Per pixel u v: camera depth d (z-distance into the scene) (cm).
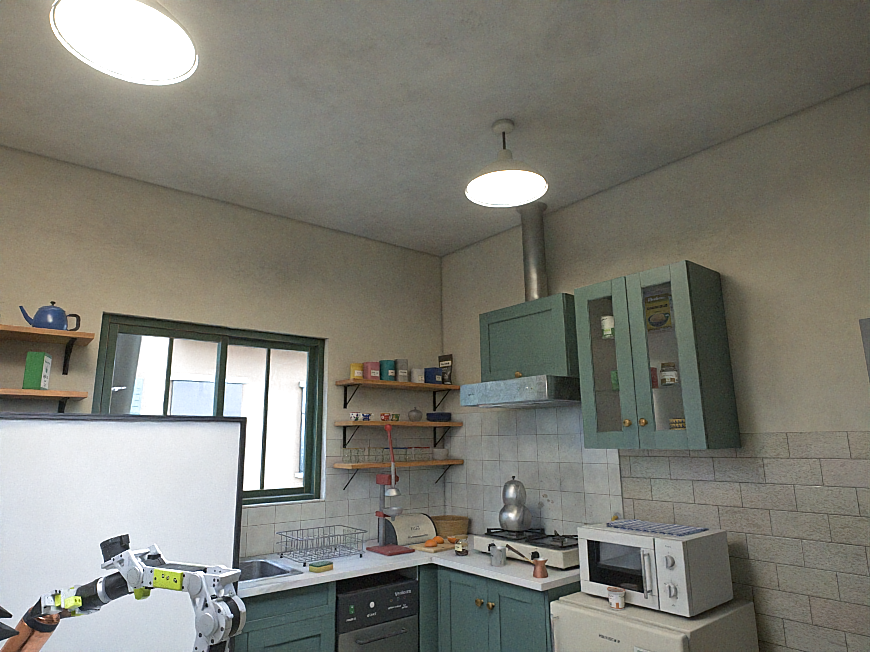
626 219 284.0
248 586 222.9
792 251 221.4
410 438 357.6
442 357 375.9
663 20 175.6
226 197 300.0
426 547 292.5
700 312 224.3
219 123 230.1
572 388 265.1
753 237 233.9
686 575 194.8
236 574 118.8
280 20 174.0
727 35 182.4
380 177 279.4
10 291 237.5
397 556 278.2
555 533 277.0
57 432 185.7
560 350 269.4
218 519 213.6
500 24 176.8
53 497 182.0
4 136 237.1
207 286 291.7
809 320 213.8
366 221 335.3
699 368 215.8
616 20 175.5
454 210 320.7
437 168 270.8
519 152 256.5
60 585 179.1
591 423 249.4
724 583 210.6
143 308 270.1
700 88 210.3
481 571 249.2
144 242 275.6
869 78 204.7
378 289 361.8
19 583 172.6
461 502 352.8
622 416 237.7
